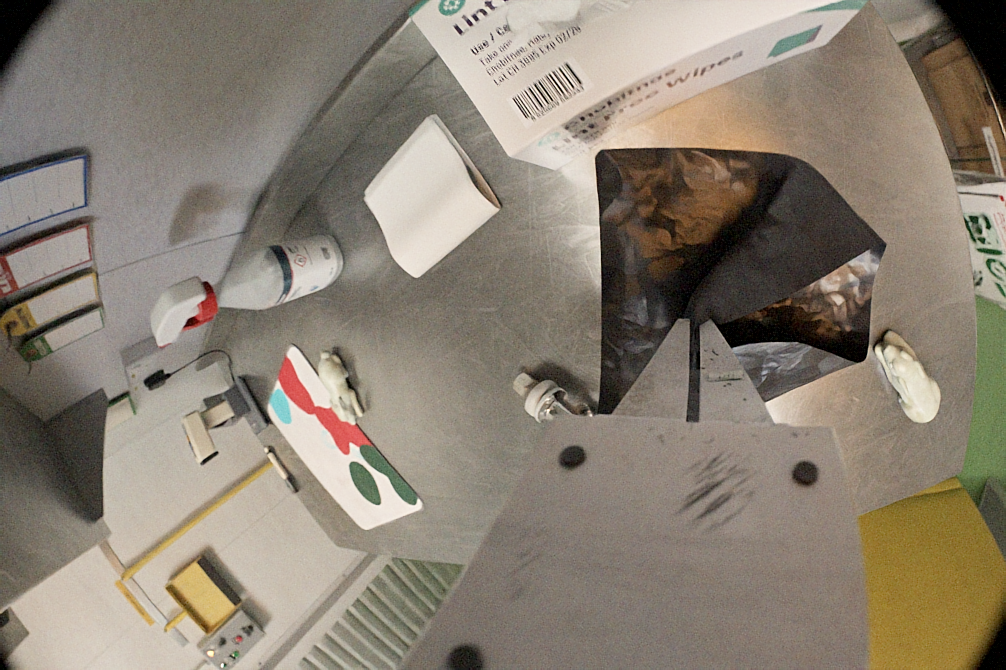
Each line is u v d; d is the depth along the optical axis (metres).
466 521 0.479
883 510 0.724
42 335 0.181
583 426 0.092
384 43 0.193
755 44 0.104
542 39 0.135
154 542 0.805
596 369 0.300
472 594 0.059
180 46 0.106
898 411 0.173
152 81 0.113
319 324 0.447
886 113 0.102
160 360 0.473
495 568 0.063
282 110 0.239
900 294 0.148
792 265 0.134
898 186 0.120
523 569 0.061
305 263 0.329
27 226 0.099
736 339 0.233
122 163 0.150
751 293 0.143
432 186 0.285
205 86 0.154
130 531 0.743
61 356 0.247
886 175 0.123
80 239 0.158
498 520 0.073
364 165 0.315
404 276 0.350
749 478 0.060
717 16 0.092
